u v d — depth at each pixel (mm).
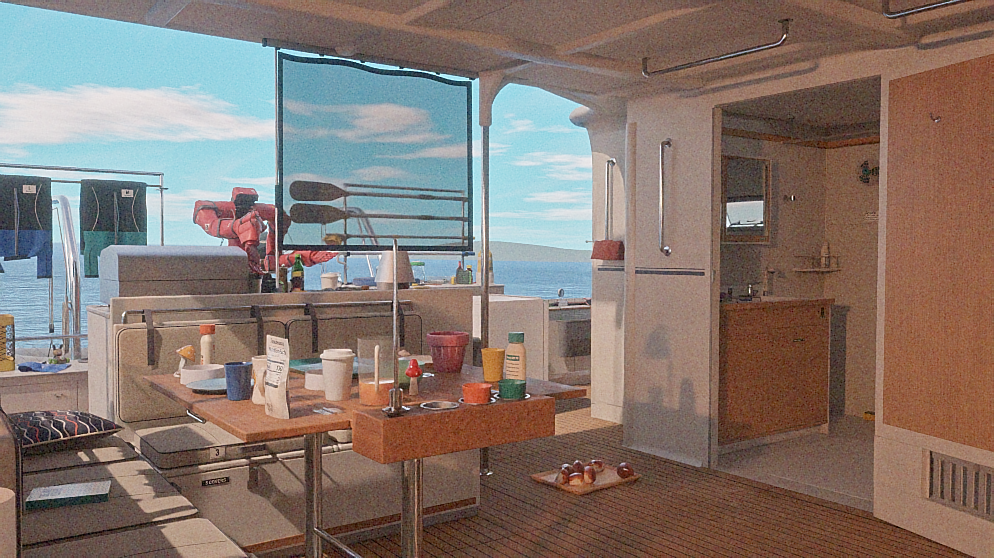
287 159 3501
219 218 4217
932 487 3295
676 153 4379
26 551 1786
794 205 5564
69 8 2981
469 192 4040
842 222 5687
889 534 3236
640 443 4635
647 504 3617
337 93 3583
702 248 4244
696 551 3045
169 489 2258
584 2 2910
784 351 4762
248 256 3551
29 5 2922
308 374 2309
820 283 5775
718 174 4197
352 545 3098
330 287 3996
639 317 4625
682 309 4362
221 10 3018
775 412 4726
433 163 3891
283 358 1896
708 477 4058
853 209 5618
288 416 1888
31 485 2270
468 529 3282
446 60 3787
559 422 5377
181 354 2505
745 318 4536
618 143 5288
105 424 2734
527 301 5419
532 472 4142
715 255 4201
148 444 2811
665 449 4479
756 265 5333
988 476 3121
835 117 5327
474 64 3866
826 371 5026
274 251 4491
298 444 2960
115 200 4830
